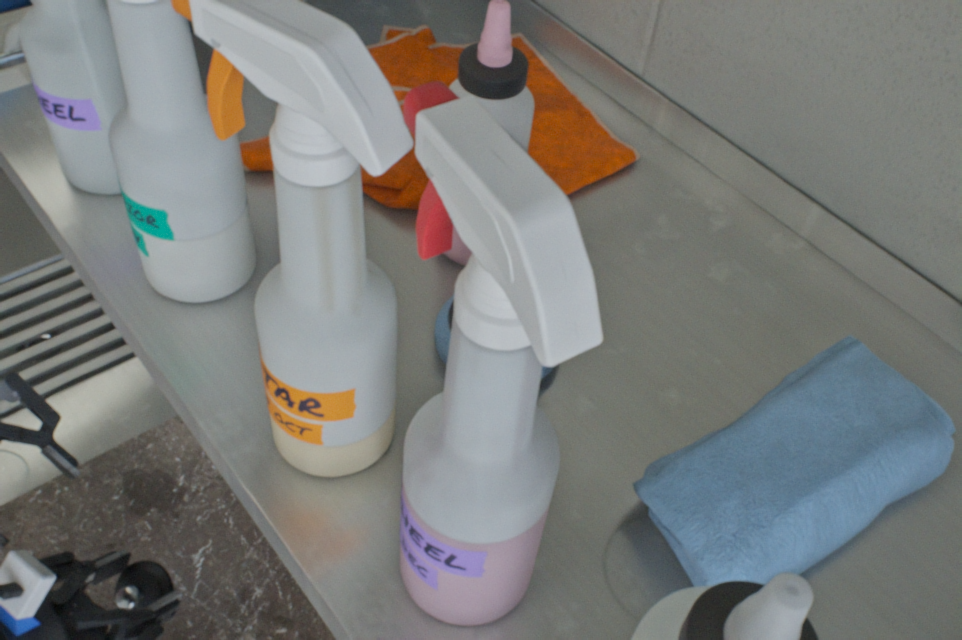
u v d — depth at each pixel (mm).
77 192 651
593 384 577
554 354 302
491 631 471
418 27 797
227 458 523
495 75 532
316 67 341
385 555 493
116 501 1049
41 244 1293
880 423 521
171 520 1039
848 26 589
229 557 1016
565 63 801
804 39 618
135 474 1073
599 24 760
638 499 527
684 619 296
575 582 491
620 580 494
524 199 294
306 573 483
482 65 535
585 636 473
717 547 471
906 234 621
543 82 776
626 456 545
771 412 525
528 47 809
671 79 724
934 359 613
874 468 502
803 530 482
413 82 742
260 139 694
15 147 676
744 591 292
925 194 598
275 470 520
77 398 1135
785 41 630
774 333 617
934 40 550
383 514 508
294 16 349
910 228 617
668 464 503
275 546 514
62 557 842
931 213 600
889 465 505
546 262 293
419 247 371
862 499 500
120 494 1055
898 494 524
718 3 659
